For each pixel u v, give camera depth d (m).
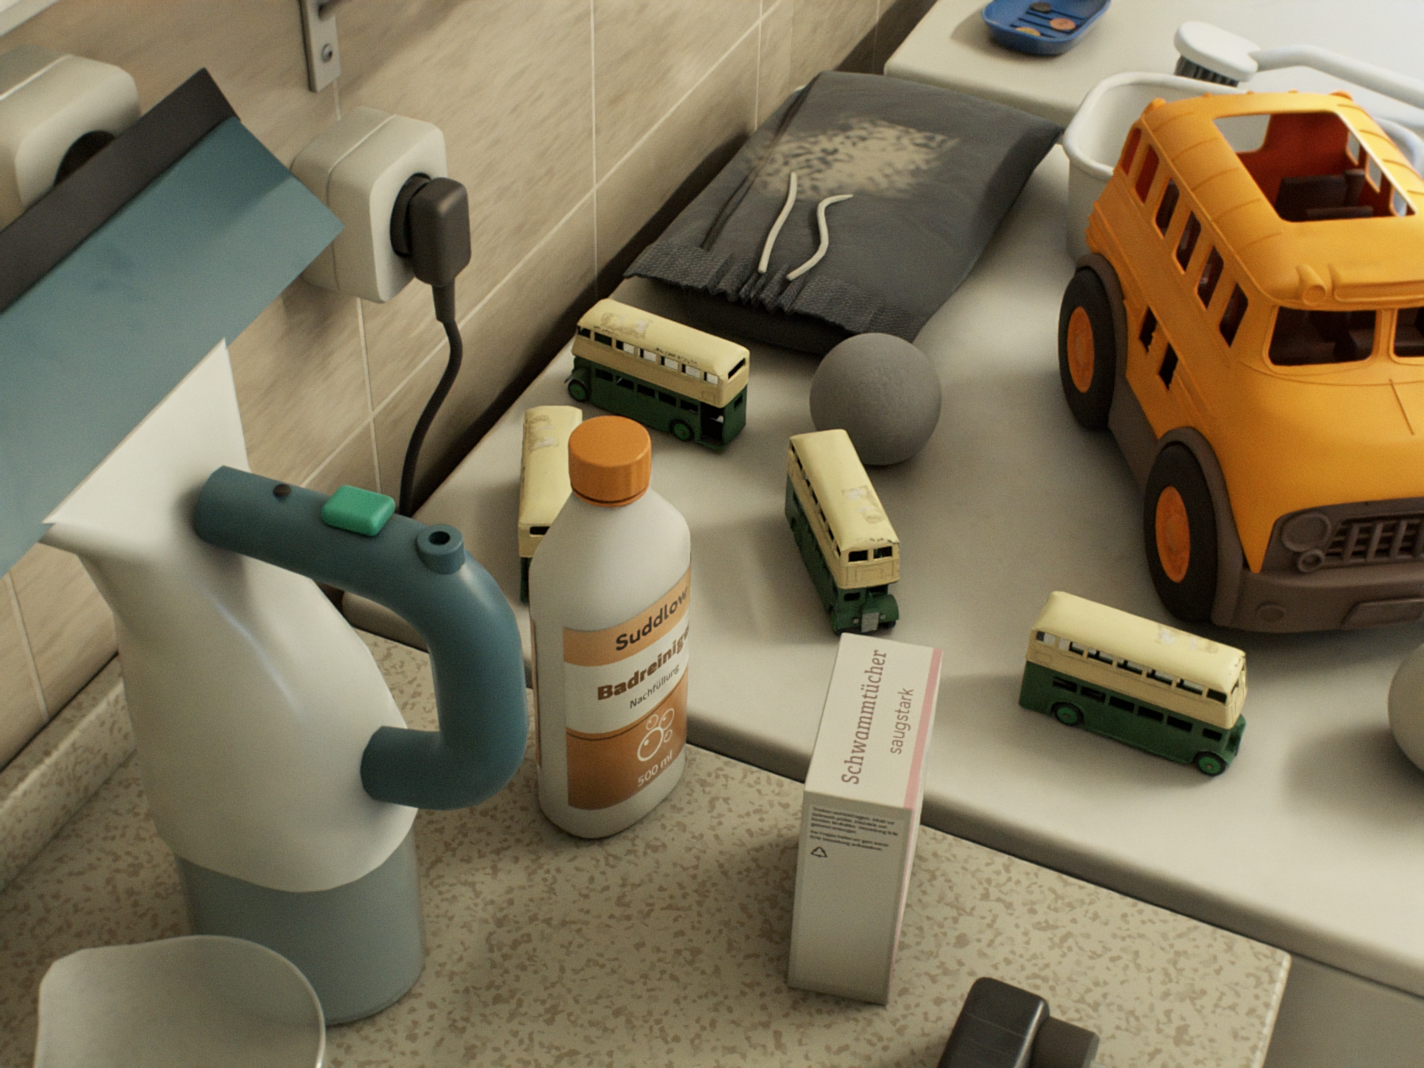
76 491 0.605
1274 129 1.055
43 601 0.803
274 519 0.623
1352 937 0.828
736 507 1.029
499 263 1.102
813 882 0.737
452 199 0.891
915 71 1.397
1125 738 0.903
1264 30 1.456
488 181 1.060
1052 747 0.905
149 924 0.796
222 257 0.683
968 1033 0.724
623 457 0.728
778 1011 0.772
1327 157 1.070
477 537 1.005
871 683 0.748
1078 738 0.910
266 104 0.847
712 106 1.334
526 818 0.844
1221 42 1.357
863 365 1.015
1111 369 1.032
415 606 0.617
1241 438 0.901
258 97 0.840
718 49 1.314
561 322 1.204
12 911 0.799
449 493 1.031
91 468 0.613
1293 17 1.474
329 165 0.875
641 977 0.783
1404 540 0.922
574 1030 0.763
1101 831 0.867
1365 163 1.044
